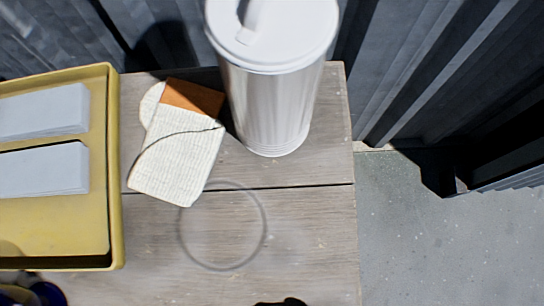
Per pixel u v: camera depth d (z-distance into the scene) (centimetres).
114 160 57.0
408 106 104.4
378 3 57.6
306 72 34.4
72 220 58.0
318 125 60.8
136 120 61.5
